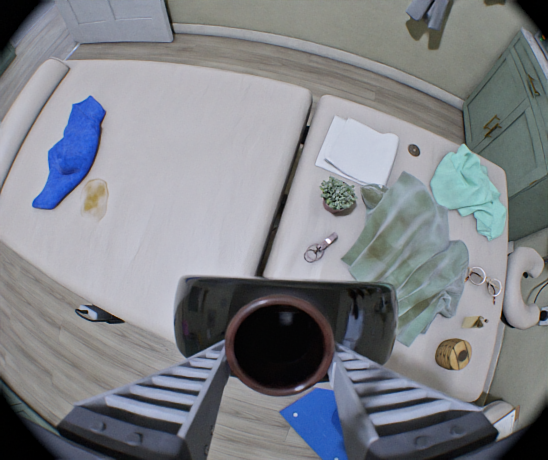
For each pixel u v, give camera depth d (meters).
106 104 0.695
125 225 0.597
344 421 0.086
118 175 0.631
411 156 0.685
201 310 0.163
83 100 0.692
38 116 0.685
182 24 1.623
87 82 0.724
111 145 0.655
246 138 0.672
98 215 0.600
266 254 1.283
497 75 1.112
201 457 0.067
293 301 0.117
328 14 1.344
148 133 0.668
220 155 0.656
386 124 0.709
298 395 1.106
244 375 0.112
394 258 0.503
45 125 0.673
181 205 0.617
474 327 0.512
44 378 1.003
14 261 1.176
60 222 0.588
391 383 0.088
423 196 0.553
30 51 1.746
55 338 1.086
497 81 1.116
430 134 0.714
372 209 0.600
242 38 1.680
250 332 0.142
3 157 0.586
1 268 1.152
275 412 1.077
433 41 1.246
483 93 1.278
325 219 0.623
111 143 0.657
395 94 1.608
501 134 1.080
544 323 0.819
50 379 1.009
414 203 0.552
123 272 0.567
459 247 0.515
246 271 0.588
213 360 0.112
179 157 0.651
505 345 1.065
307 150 0.681
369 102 1.569
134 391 0.079
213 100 0.703
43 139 0.658
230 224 0.610
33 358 1.028
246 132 0.677
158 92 0.709
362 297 0.161
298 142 0.707
